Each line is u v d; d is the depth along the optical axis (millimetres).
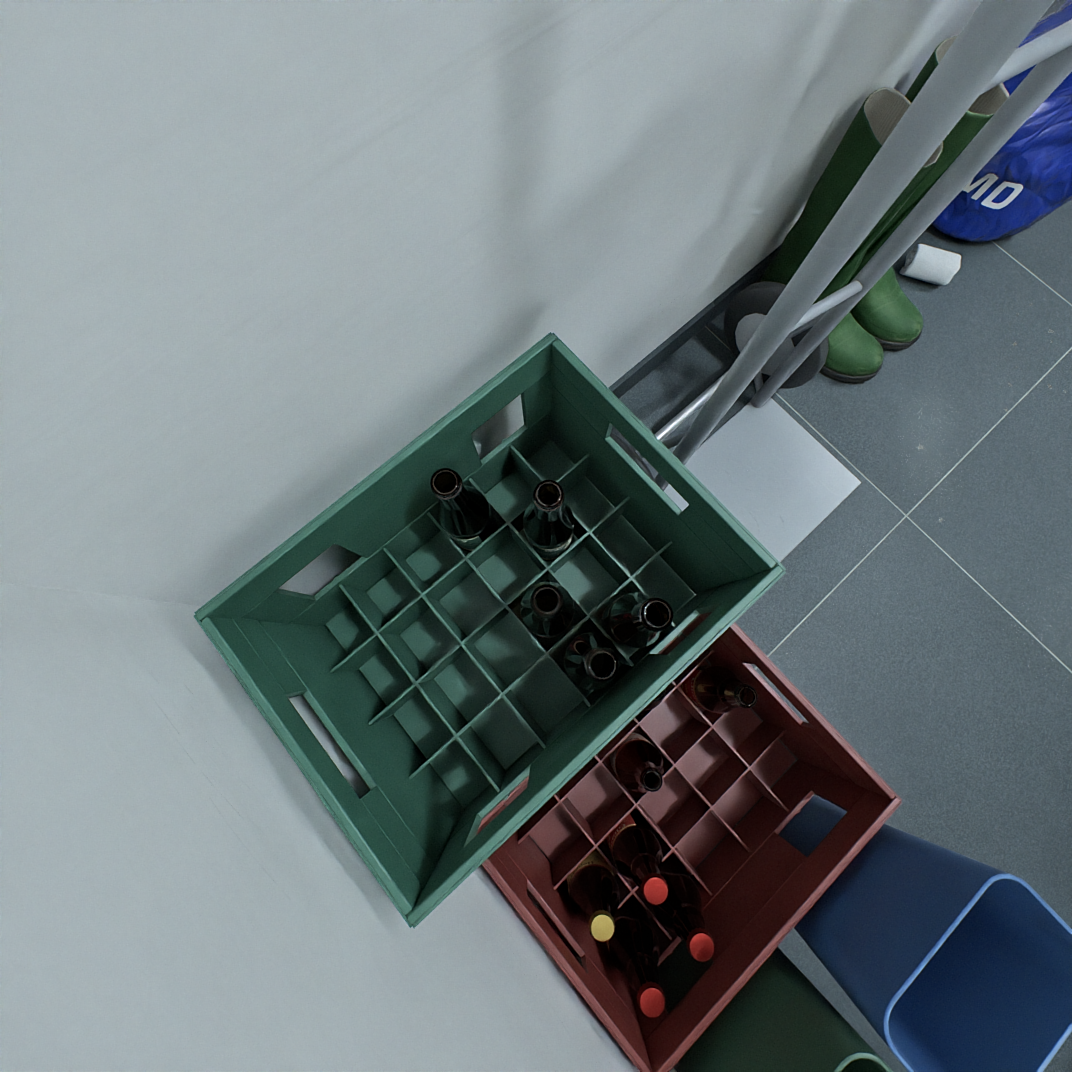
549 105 330
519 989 491
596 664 626
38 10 160
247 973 268
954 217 1022
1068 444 968
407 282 362
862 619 888
